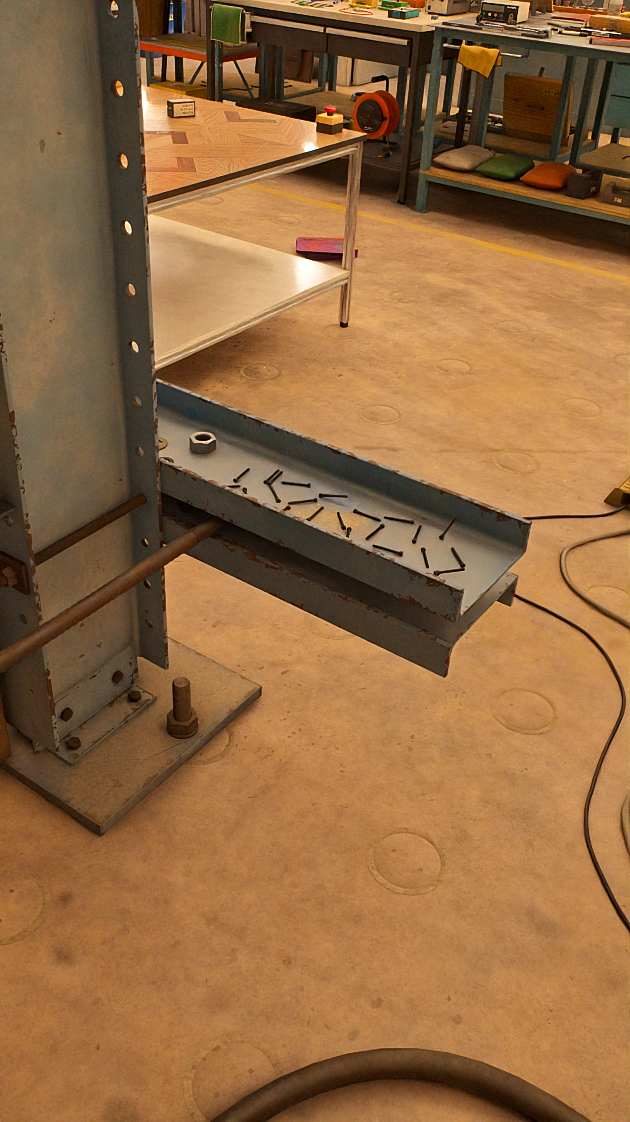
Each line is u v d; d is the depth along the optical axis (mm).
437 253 4708
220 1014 1568
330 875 1790
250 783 1958
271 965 1640
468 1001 1607
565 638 2380
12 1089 1462
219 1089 1474
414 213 5228
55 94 1424
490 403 3412
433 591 1554
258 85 6713
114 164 1530
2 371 1427
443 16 5134
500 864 1829
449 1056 1490
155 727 2029
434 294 4256
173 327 3233
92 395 1707
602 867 1836
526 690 2220
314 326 3899
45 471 1681
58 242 1525
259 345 3721
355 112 5450
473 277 4457
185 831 1855
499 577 1658
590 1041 1564
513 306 4184
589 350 3834
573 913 1752
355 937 1690
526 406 3406
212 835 1850
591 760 2056
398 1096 1479
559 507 2872
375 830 1878
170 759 1959
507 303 4209
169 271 3661
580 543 2707
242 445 1985
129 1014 1561
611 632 2408
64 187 1496
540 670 2279
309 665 2253
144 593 1994
